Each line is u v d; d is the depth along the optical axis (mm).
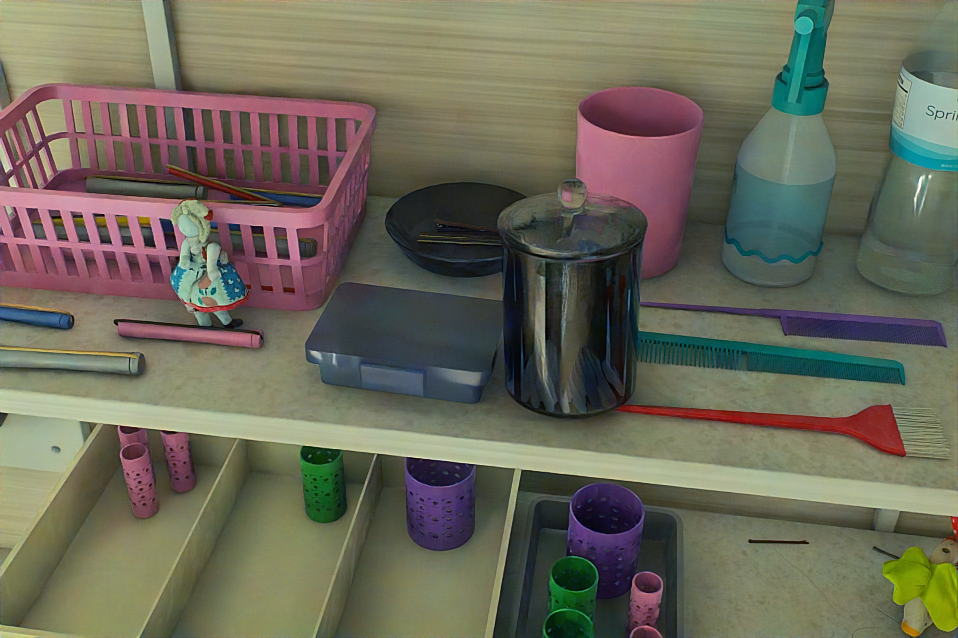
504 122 784
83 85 792
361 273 728
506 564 891
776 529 928
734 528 929
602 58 747
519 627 811
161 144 804
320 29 765
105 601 851
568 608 790
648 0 721
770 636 835
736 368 647
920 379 641
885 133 748
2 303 673
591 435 595
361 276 725
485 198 787
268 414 606
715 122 761
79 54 803
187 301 648
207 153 834
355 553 873
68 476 890
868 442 590
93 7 781
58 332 667
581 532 829
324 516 917
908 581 799
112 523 920
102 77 811
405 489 958
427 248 744
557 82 761
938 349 666
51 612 842
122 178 801
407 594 861
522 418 606
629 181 681
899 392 631
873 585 879
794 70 639
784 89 662
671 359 654
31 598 844
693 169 699
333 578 809
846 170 767
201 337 654
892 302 708
